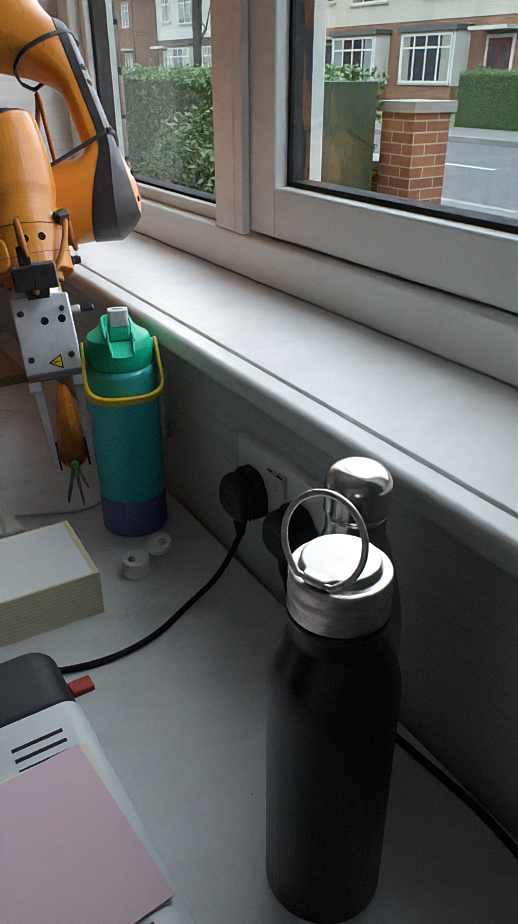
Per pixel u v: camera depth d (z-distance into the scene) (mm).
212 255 973
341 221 747
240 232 897
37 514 836
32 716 481
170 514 844
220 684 609
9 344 1371
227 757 544
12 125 739
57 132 1295
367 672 354
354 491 408
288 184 838
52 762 447
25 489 894
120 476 764
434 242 645
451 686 522
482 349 612
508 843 479
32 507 857
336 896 422
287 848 415
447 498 441
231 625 674
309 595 336
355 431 522
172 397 830
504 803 505
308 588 338
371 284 712
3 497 878
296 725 364
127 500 777
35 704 490
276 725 379
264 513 674
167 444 882
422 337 670
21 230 684
